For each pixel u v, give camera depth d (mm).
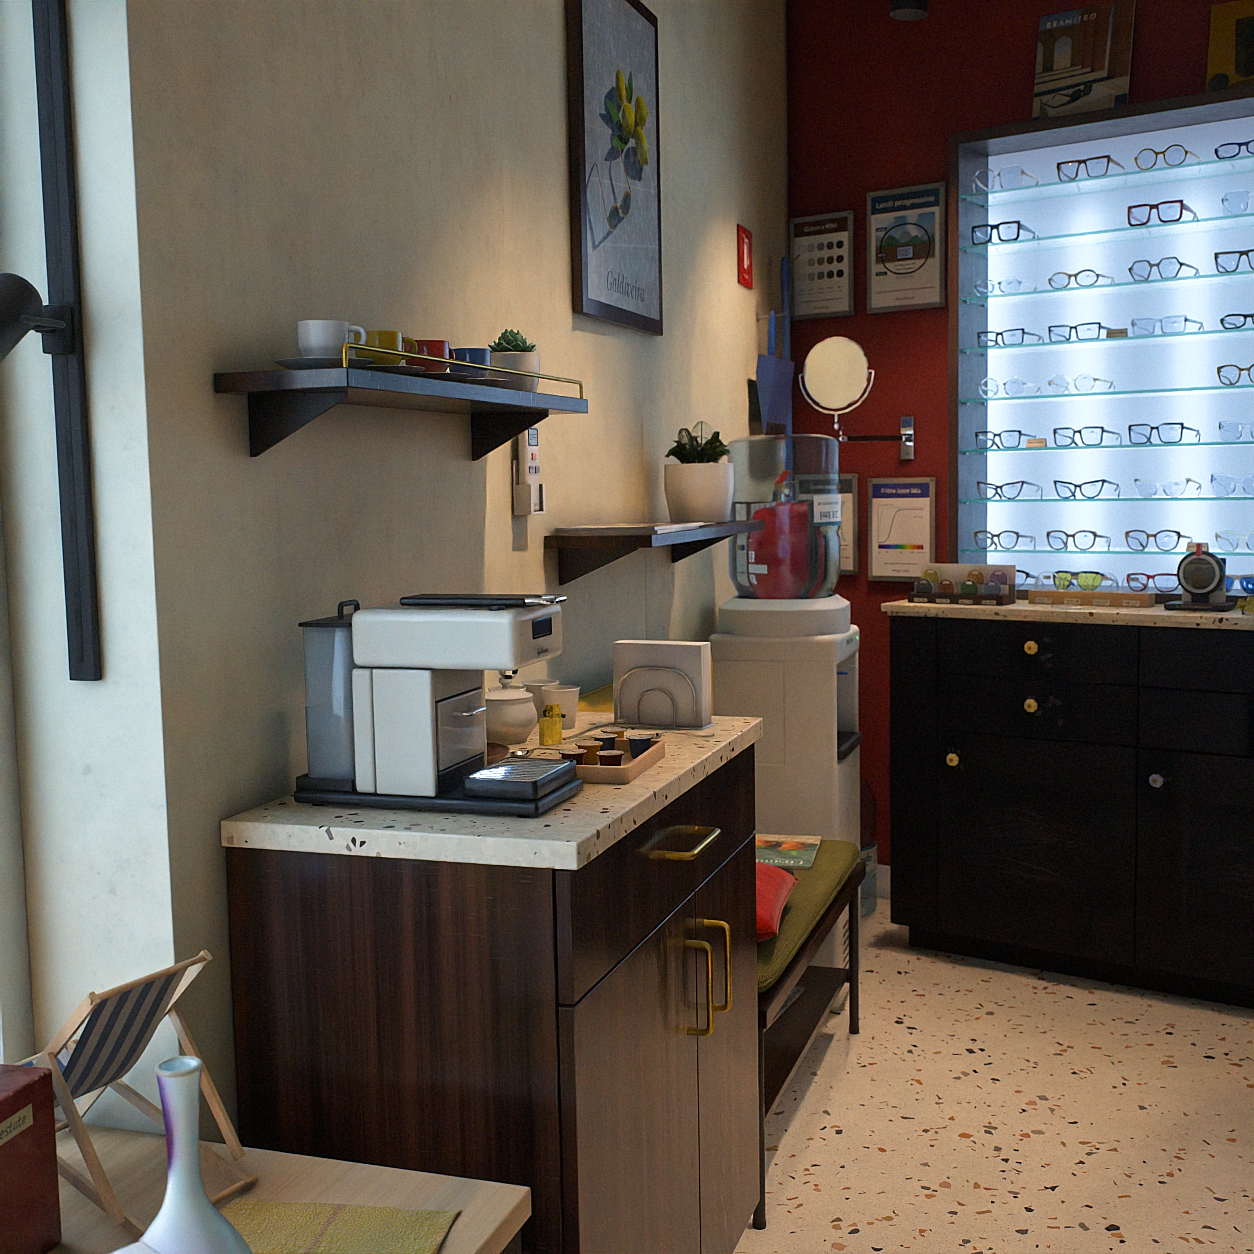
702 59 3534
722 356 3741
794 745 3452
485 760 1816
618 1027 1715
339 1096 1674
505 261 2434
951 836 3813
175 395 1595
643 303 3055
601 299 2812
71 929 1645
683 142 3392
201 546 1644
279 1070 1696
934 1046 3284
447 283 2228
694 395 3504
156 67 1557
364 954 1646
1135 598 3602
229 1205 1462
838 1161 2740
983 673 3721
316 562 1877
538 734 2214
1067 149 3892
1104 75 3814
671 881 1910
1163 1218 2507
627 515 3045
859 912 3731
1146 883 3524
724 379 3762
